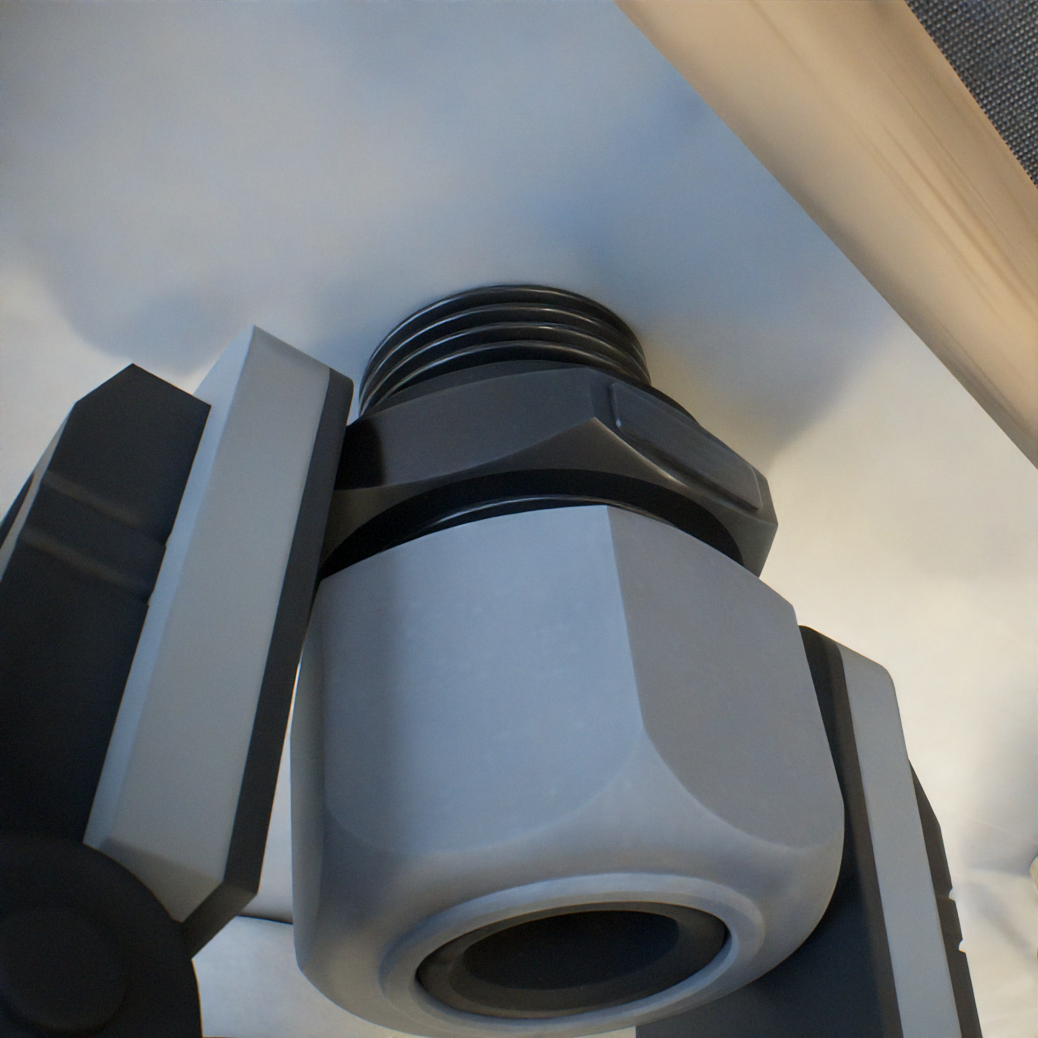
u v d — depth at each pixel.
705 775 0.072
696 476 0.089
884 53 0.067
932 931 0.087
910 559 0.132
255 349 0.080
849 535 0.128
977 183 0.073
